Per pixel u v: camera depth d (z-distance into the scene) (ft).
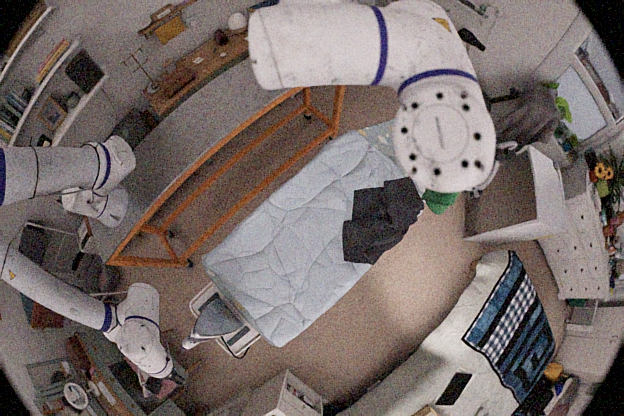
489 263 3.806
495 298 3.041
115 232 2.398
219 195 5.525
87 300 1.094
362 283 4.966
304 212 2.408
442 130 0.505
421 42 0.487
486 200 4.148
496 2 1.906
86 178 1.341
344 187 2.457
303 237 2.354
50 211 2.881
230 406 3.806
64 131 1.945
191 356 4.617
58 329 2.479
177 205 5.514
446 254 5.010
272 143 5.783
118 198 2.318
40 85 0.978
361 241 2.228
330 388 4.386
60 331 2.512
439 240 5.097
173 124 2.711
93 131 3.083
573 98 2.028
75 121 2.479
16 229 1.777
